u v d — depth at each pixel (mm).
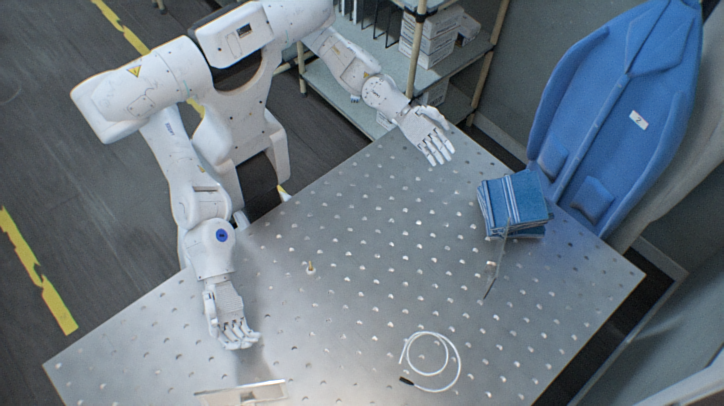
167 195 2374
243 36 919
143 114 930
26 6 3053
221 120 1089
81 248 2208
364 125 2433
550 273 1342
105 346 1188
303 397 1146
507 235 1375
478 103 2604
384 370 1186
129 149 2509
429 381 1177
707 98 1278
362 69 1321
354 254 1347
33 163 2438
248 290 1278
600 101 1354
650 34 1167
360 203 1434
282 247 1348
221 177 1221
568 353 1228
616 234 1725
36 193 2349
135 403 1123
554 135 1594
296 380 1165
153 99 918
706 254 2071
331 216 1407
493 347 1228
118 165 2454
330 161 2525
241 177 1324
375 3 2235
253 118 1159
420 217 1418
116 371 1158
